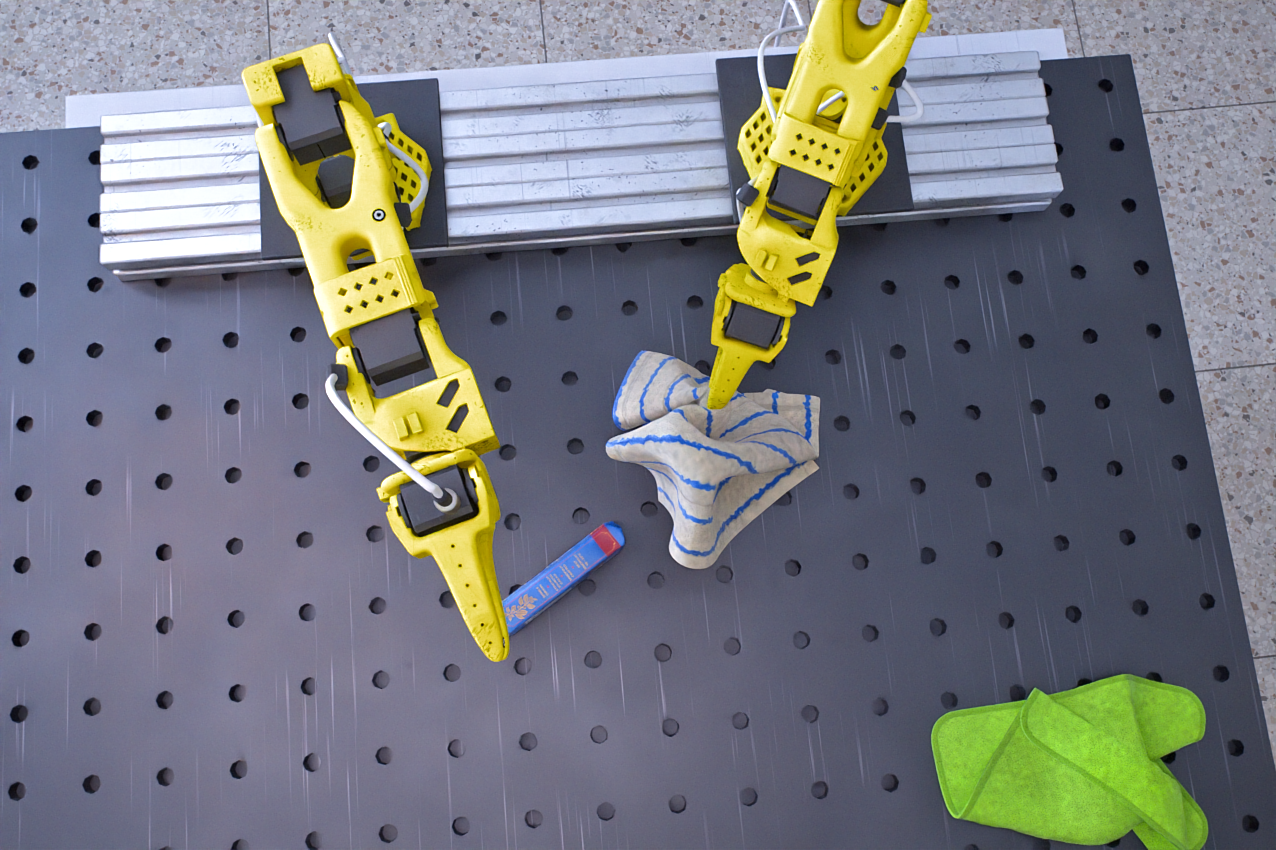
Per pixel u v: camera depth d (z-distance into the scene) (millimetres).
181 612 850
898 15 707
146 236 877
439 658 849
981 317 919
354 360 593
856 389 903
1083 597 873
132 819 818
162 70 1712
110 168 881
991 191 899
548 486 879
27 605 848
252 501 870
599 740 851
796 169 723
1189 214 1712
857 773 840
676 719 845
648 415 844
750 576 869
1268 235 1709
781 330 752
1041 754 843
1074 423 902
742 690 851
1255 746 853
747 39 1753
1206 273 1693
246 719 835
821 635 861
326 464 878
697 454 768
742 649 857
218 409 884
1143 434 902
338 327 591
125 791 822
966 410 915
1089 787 827
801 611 864
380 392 891
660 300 914
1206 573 880
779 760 841
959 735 846
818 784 849
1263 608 1589
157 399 884
